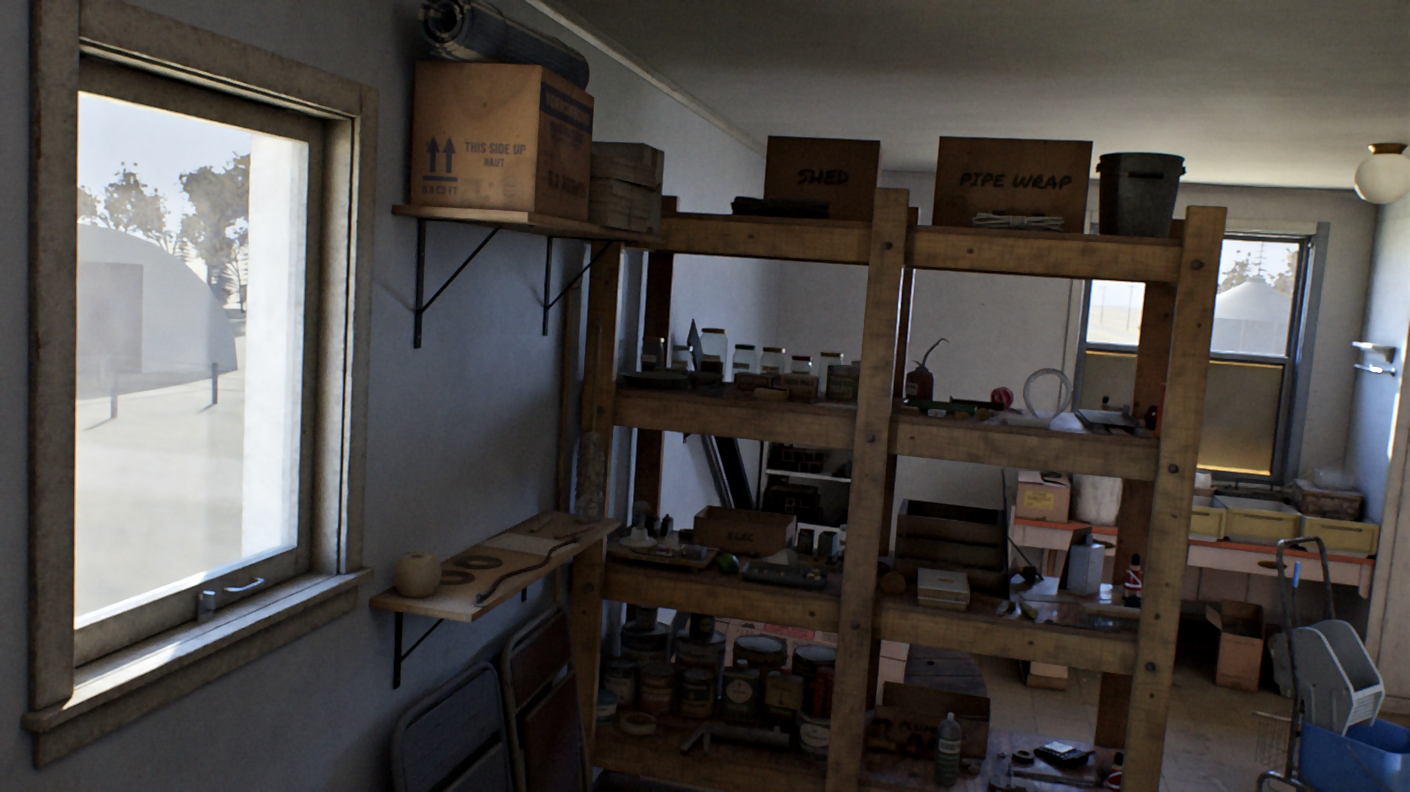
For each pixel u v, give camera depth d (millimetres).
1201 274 2712
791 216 3066
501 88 2027
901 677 4257
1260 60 2792
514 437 2739
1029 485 5426
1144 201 3016
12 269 1269
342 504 1988
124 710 1491
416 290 2190
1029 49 2847
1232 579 5768
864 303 6129
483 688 2500
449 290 2328
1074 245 2814
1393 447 4993
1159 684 2821
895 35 2793
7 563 1299
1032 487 5422
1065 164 2973
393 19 2015
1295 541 3905
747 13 2668
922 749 3239
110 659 1527
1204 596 5808
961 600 2974
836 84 3532
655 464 3691
